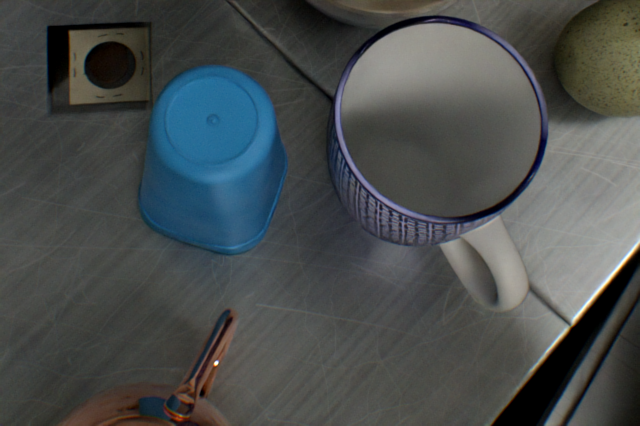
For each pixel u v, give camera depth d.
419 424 0.512
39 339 0.506
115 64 0.554
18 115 0.542
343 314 0.526
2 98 0.544
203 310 0.519
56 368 0.503
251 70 0.563
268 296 0.525
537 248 0.548
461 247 0.495
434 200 0.543
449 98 0.517
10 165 0.533
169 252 0.527
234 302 0.522
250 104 0.454
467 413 0.516
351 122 0.514
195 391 0.431
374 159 0.547
